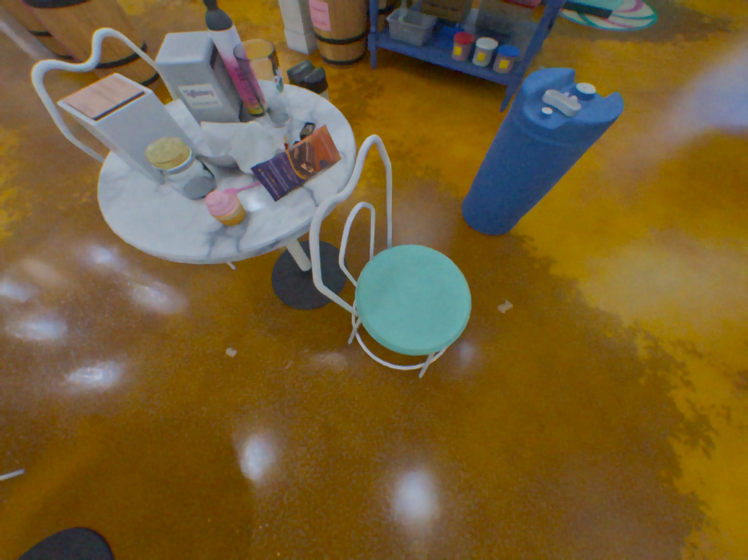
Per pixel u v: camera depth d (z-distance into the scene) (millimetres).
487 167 1068
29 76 1983
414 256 741
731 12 2607
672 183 1522
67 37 1525
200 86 484
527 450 922
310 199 495
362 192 1472
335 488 869
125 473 883
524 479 884
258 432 940
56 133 1683
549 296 1191
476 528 826
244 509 843
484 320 1137
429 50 1819
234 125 531
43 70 498
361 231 1349
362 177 1525
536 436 941
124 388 1003
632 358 1069
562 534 822
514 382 1023
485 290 1202
